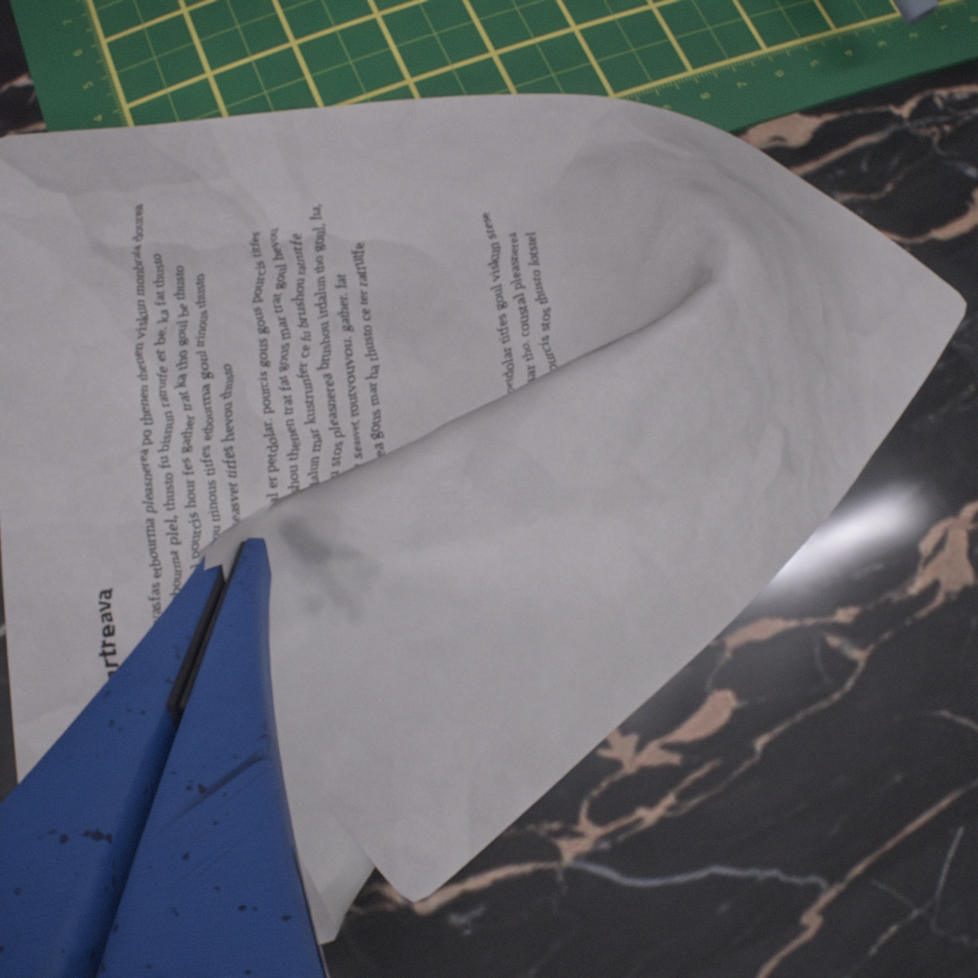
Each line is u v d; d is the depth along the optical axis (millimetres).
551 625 183
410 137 221
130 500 204
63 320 209
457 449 172
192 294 212
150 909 100
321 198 217
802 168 228
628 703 194
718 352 174
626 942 196
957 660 210
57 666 198
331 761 176
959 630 211
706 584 193
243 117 219
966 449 218
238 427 208
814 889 199
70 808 113
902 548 213
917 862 201
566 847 199
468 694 184
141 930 98
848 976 196
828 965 197
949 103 235
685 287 186
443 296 216
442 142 221
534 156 221
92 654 199
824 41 233
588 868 198
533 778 188
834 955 197
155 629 149
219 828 112
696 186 195
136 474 205
